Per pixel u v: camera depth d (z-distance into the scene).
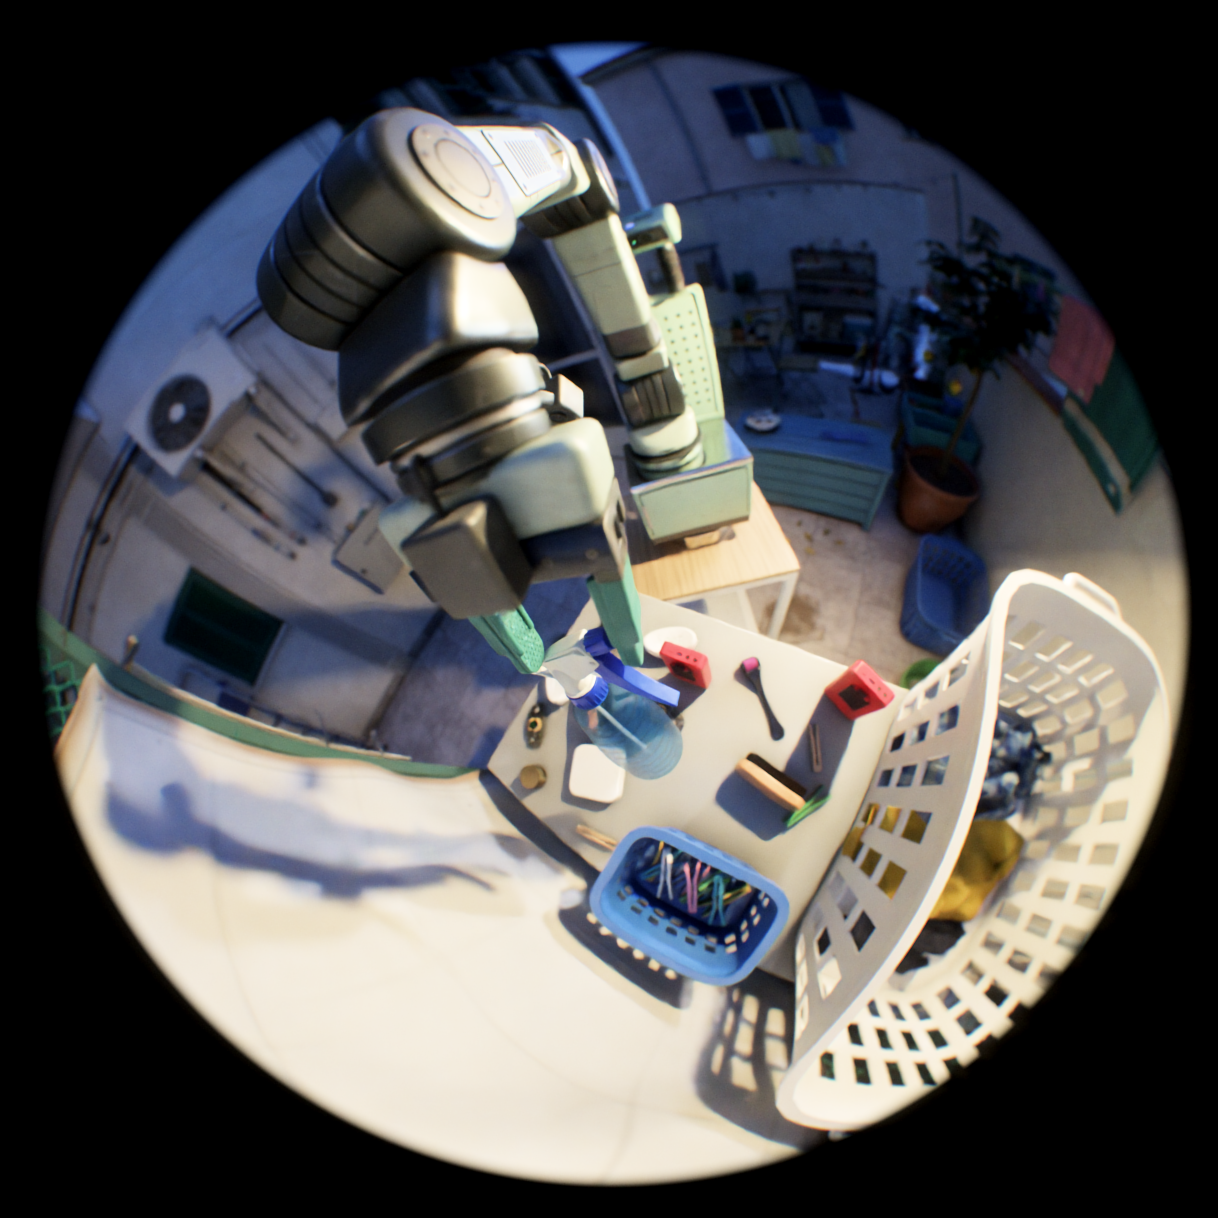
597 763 0.438
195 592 0.756
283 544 1.223
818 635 1.242
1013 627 0.156
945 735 0.161
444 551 0.077
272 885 0.095
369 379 0.055
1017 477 0.515
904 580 1.156
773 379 2.504
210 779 0.115
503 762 0.520
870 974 0.062
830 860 0.263
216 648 0.919
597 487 0.086
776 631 0.881
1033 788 0.129
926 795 0.150
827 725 0.357
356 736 1.772
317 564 1.457
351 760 0.340
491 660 1.936
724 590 0.661
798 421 1.366
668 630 0.505
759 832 0.323
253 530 0.995
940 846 0.093
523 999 0.145
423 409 0.058
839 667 0.387
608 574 0.117
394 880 0.209
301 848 0.158
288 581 1.312
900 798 0.192
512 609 0.093
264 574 1.159
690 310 0.378
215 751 0.144
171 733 0.094
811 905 0.235
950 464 0.948
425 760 1.730
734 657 0.463
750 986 0.227
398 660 2.182
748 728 0.402
